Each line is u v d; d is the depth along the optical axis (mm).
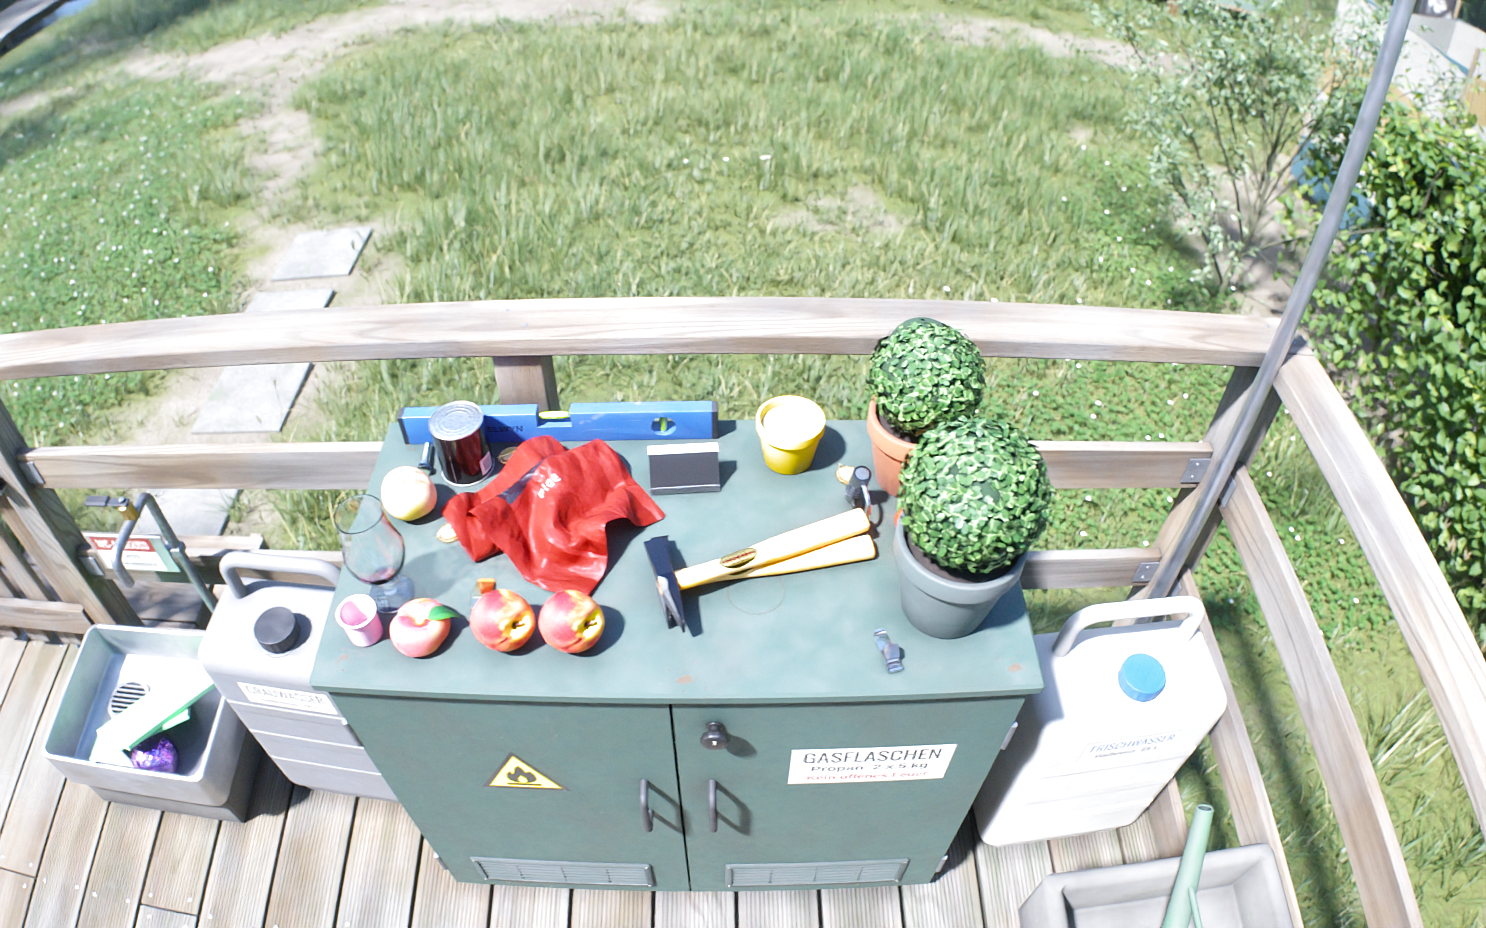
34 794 1554
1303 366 1218
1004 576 982
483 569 1135
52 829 1506
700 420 1279
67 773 1438
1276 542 1294
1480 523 2342
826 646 1071
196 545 2495
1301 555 2745
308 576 1610
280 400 3203
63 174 4737
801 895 1567
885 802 1269
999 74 5412
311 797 1644
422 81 5276
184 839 1544
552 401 1326
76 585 1597
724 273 3825
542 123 4706
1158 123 3690
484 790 1223
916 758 1170
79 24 7956
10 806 1529
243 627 1353
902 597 1084
